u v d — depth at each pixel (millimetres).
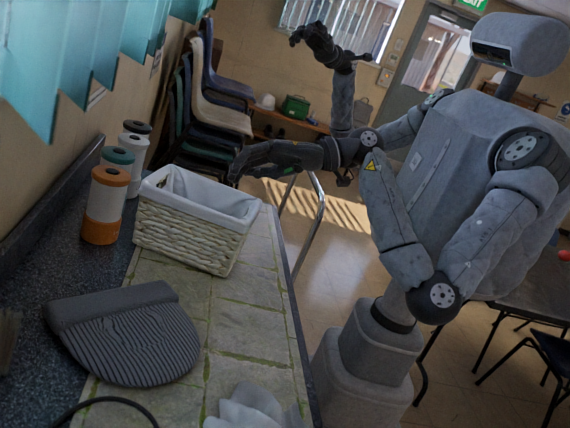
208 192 1037
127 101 1621
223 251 936
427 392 2319
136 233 949
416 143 1217
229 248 936
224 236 917
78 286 795
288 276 1068
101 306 723
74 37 485
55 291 765
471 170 965
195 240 931
